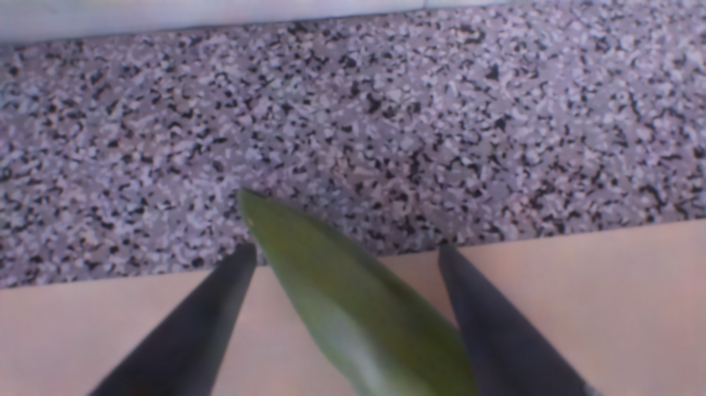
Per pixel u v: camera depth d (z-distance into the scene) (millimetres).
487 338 85
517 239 145
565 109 157
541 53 163
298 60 162
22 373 133
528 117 156
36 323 137
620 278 141
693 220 146
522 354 79
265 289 140
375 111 157
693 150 154
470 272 109
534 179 150
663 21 167
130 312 138
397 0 165
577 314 138
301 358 134
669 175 151
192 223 146
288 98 158
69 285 140
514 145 154
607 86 160
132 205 147
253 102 157
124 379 71
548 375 74
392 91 159
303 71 161
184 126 155
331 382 133
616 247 144
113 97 157
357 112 156
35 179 149
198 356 80
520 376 74
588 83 160
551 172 151
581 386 71
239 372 133
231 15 163
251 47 163
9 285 140
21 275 141
